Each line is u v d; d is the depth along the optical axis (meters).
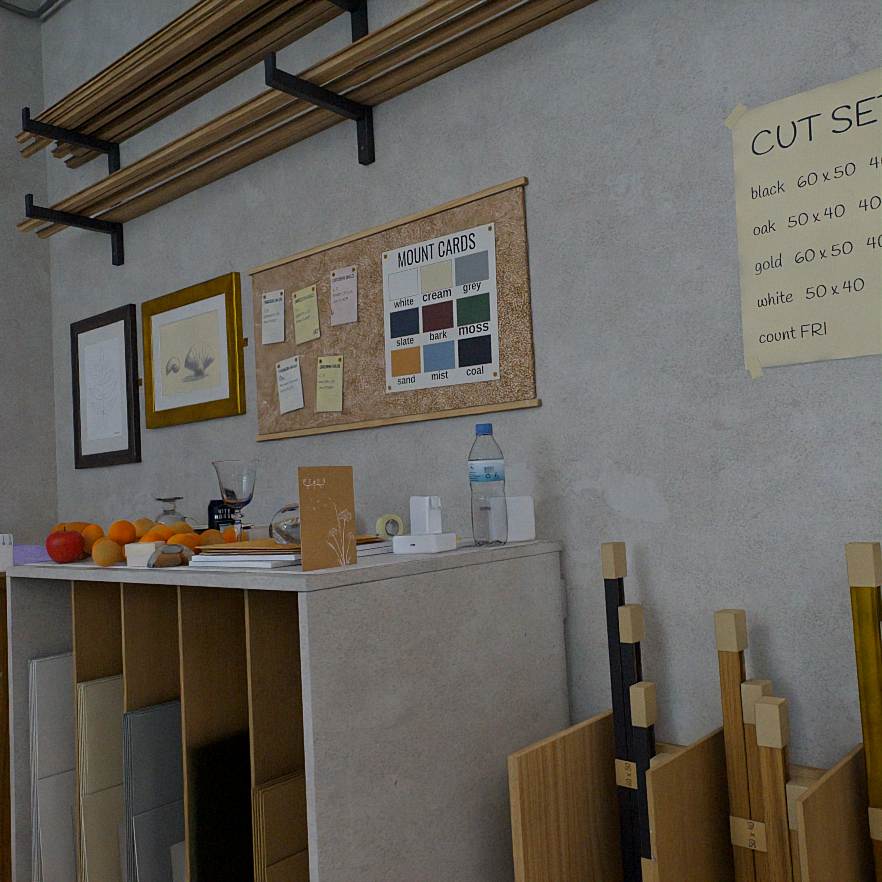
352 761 1.128
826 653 1.259
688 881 1.181
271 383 2.082
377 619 1.182
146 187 2.279
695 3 1.396
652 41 1.445
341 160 1.942
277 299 2.066
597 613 1.506
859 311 1.230
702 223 1.385
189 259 2.334
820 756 1.264
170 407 2.363
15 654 1.649
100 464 2.599
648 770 1.135
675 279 1.415
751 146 1.333
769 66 1.318
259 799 1.198
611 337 1.491
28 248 2.812
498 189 1.633
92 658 1.589
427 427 1.768
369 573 1.177
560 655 1.512
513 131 1.630
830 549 1.256
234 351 2.166
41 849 1.621
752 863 1.233
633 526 1.461
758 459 1.324
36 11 2.825
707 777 1.251
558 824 1.282
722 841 1.271
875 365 1.218
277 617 1.273
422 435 1.777
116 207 2.457
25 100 2.845
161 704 1.490
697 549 1.387
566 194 1.553
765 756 1.130
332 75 1.727
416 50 1.647
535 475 1.593
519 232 1.605
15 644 1.650
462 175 1.711
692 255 1.396
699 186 1.389
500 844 1.346
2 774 1.681
